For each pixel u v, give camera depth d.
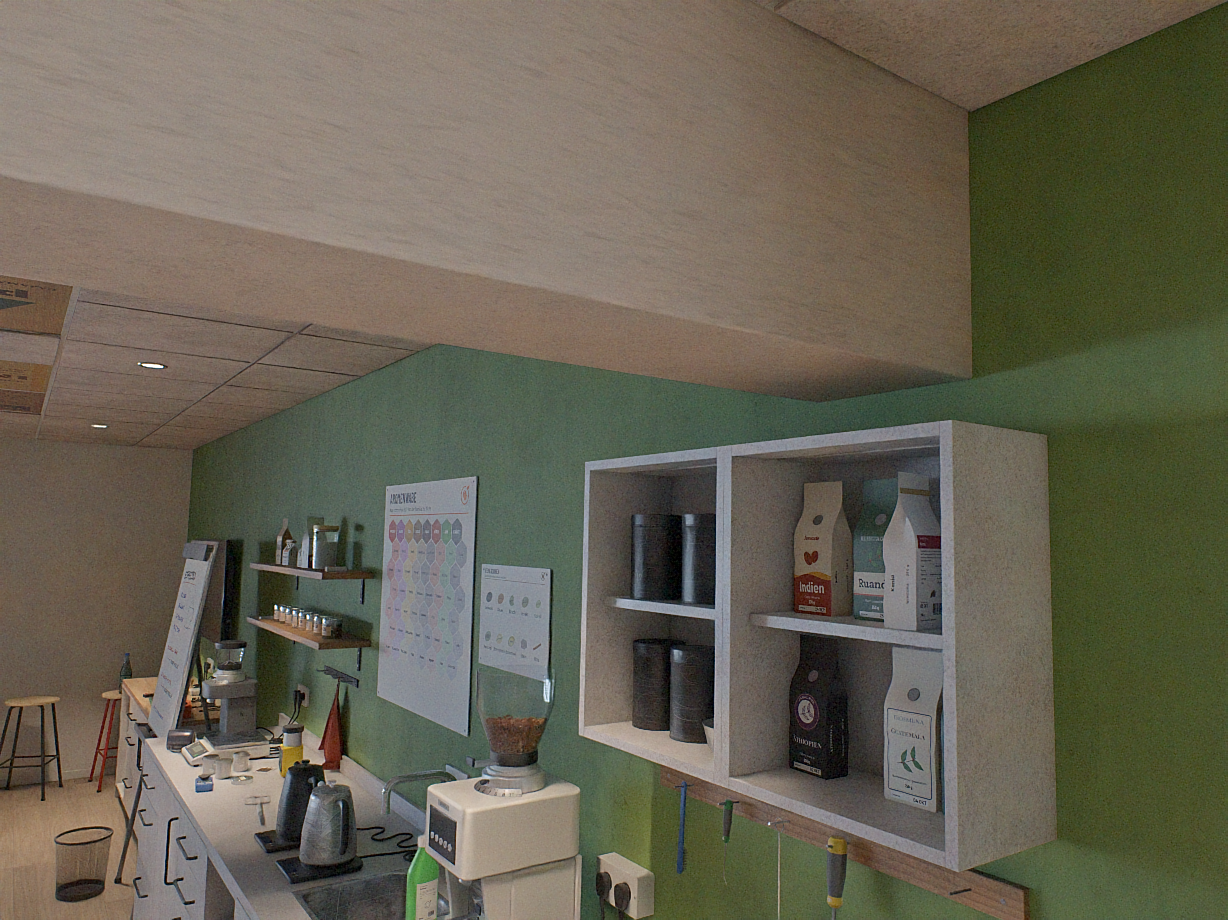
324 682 3.777
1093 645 1.127
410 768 2.936
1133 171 1.127
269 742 3.893
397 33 0.800
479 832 1.714
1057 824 1.149
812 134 1.122
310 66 0.752
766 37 1.084
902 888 1.336
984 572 1.091
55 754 6.379
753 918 1.588
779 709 1.424
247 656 4.989
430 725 2.826
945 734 1.049
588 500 1.737
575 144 0.907
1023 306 1.239
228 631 5.227
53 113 0.640
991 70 1.203
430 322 1.020
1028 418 1.221
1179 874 1.028
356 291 0.897
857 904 1.402
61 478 6.508
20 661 6.294
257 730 4.154
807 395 1.468
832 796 1.260
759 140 1.065
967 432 1.088
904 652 1.273
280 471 4.660
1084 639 1.137
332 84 0.762
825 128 1.138
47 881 4.544
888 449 1.269
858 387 1.384
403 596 3.075
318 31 0.758
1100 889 1.099
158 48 0.683
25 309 2.664
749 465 1.419
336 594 3.724
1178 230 1.078
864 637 1.208
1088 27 1.099
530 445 2.404
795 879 1.513
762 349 1.127
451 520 2.784
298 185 0.739
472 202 0.833
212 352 3.196
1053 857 1.150
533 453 2.387
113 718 6.603
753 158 1.057
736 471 1.402
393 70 0.795
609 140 0.933
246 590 5.126
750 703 1.388
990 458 1.114
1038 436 1.183
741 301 1.031
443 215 0.815
